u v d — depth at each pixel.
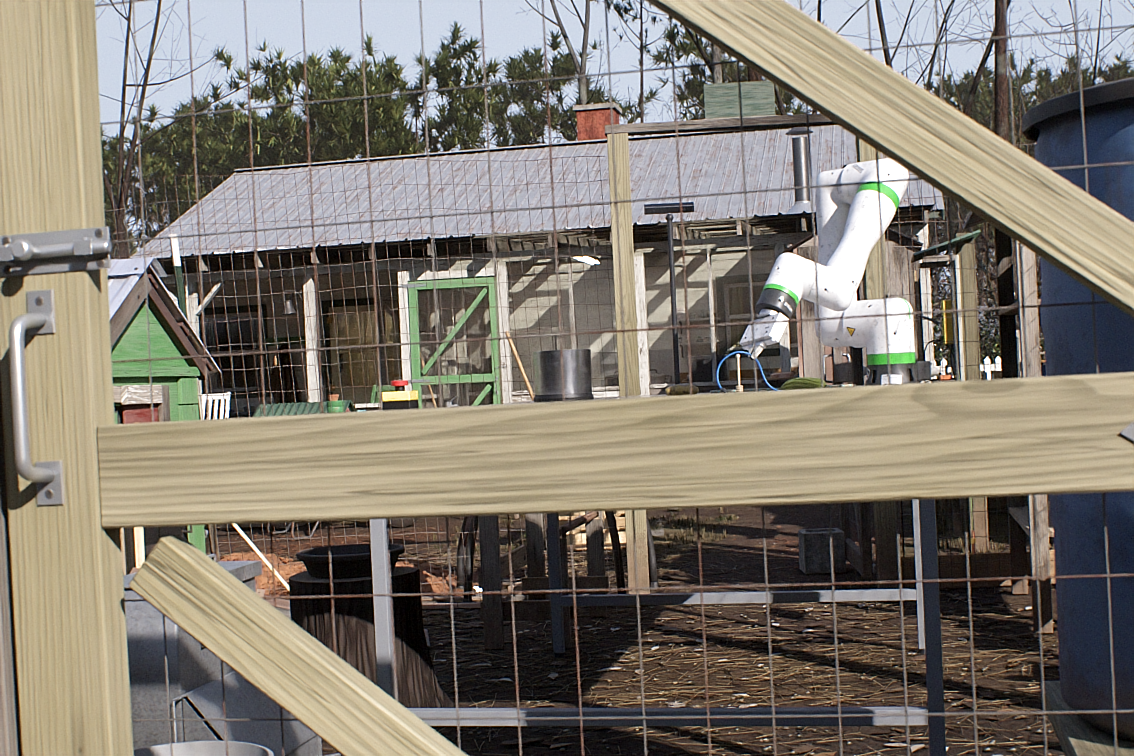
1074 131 2.078
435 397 16.197
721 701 4.480
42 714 1.259
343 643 4.250
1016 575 6.222
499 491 1.179
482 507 1.182
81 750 1.252
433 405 16.307
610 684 4.815
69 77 1.251
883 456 1.119
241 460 1.223
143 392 5.700
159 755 2.591
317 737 3.398
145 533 5.702
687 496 1.149
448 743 1.216
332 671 1.210
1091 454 1.088
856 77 1.123
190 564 1.234
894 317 4.292
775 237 14.662
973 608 5.888
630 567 6.428
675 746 3.951
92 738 1.250
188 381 6.120
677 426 1.150
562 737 4.118
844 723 3.305
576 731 4.158
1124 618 2.028
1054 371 2.170
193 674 3.108
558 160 21.426
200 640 1.233
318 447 1.209
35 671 1.260
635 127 6.430
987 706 4.231
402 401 3.572
